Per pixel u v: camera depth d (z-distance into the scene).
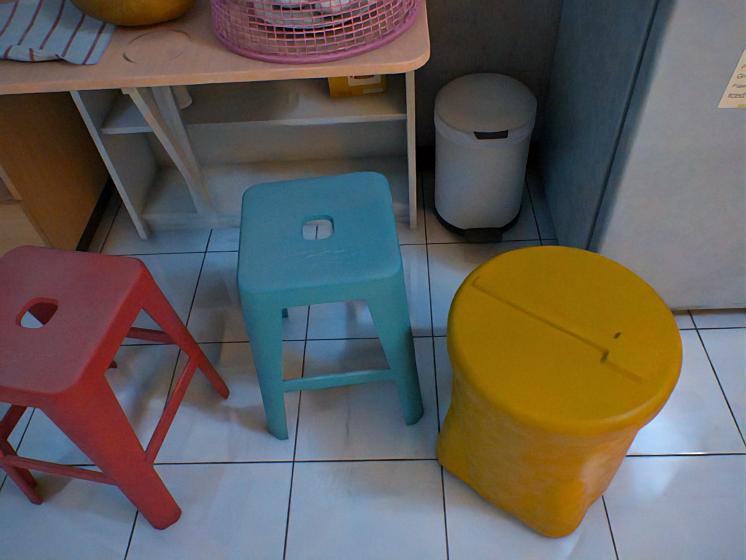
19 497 1.246
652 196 1.141
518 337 0.952
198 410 1.353
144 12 0.961
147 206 1.709
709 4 0.873
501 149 1.433
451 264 1.590
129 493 1.084
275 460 1.263
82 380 0.900
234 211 1.673
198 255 1.673
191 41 0.972
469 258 1.600
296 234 1.067
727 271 1.293
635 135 1.042
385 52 0.910
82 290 1.012
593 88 1.236
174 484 1.243
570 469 0.972
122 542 1.172
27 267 1.055
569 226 1.453
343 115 1.447
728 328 1.404
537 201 1.727
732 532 1.112
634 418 0.855
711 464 1.198
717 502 1.149
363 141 1.753
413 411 1.263
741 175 1.101
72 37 1.006
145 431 1.327
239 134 1.740
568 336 0.947
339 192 1.132
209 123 1.462
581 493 1.035
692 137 1.042
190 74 0.907
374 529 1.158
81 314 0.977
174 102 1.331
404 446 1.265
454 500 1.184
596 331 0.939
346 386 1.368
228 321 1.514
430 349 1.419
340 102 1.485
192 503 1.214
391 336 1.089
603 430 0.851
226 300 1.559
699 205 1.156
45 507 1.228
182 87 1.483
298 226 1.081
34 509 1.227
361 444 1.274
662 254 1.257
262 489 1.224
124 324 0.989
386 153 1.783
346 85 1.473
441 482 1.209
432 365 1.390
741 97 0.983
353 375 1.157
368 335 1.457
